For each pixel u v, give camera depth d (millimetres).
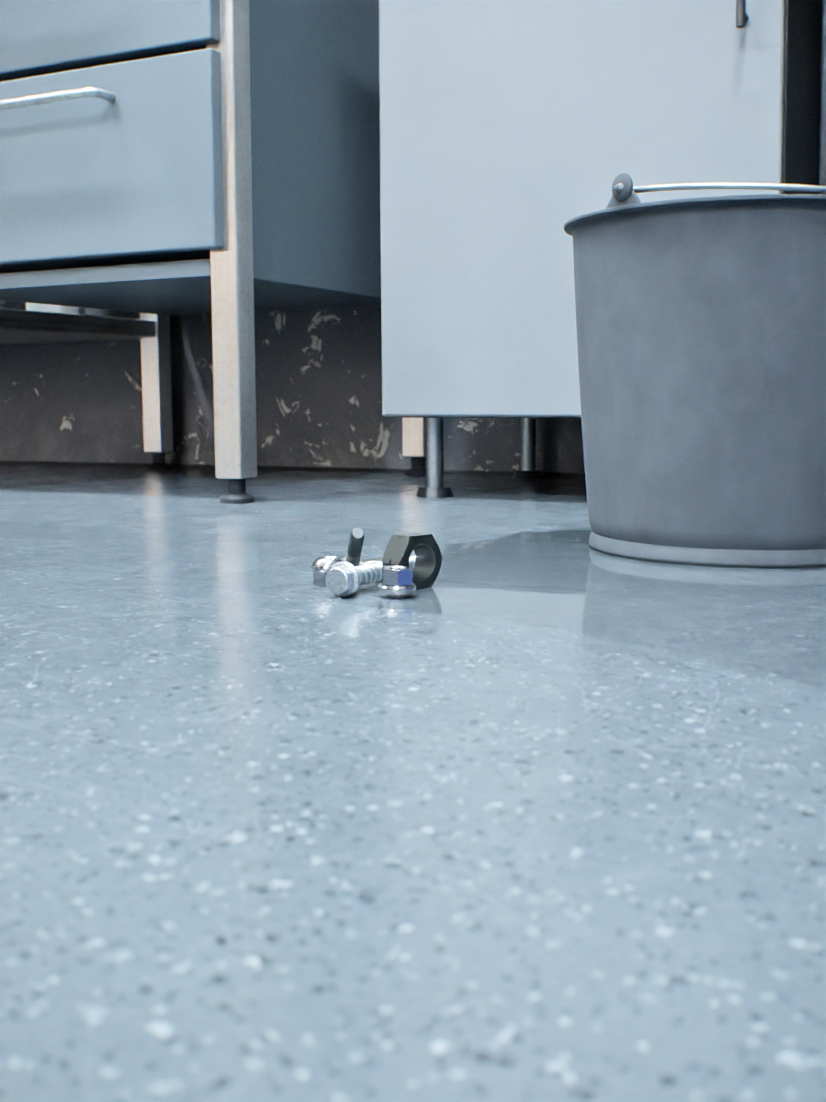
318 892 317
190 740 459
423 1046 241
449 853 344
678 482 911
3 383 2346
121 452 2248
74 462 2296
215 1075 230
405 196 1452
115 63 1433
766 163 1277
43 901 311
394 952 282
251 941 288
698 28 1288
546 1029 247
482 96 1397
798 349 868
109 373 2237
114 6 1422
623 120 1334
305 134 1577
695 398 892
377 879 326
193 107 1394
